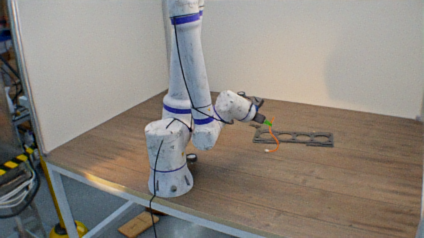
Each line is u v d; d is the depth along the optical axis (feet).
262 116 5.505
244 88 8.652
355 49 6.976
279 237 4.150
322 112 7.440
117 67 7.883
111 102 7.877
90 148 6.591
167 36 9.138
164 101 5.360
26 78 5.818
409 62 6.472
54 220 9.206
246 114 5.292
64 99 6.739
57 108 6.619
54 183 6.574
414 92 6.611
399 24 6.327
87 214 9.458
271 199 4.807
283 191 4.956
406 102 6.768
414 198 4.426
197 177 5.467
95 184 5.791
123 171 5.753
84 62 7.045
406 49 6.419
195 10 4.385
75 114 7.032
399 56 6.542
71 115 6.945
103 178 5.577
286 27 7.582
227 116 5.199
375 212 4.288
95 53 7.263
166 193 4.999
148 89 8.918
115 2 7.506
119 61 7.909
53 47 6.329
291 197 4.807
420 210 4.172
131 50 8.189
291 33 7.573
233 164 5.755
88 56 7.112
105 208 9.704
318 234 4.056
